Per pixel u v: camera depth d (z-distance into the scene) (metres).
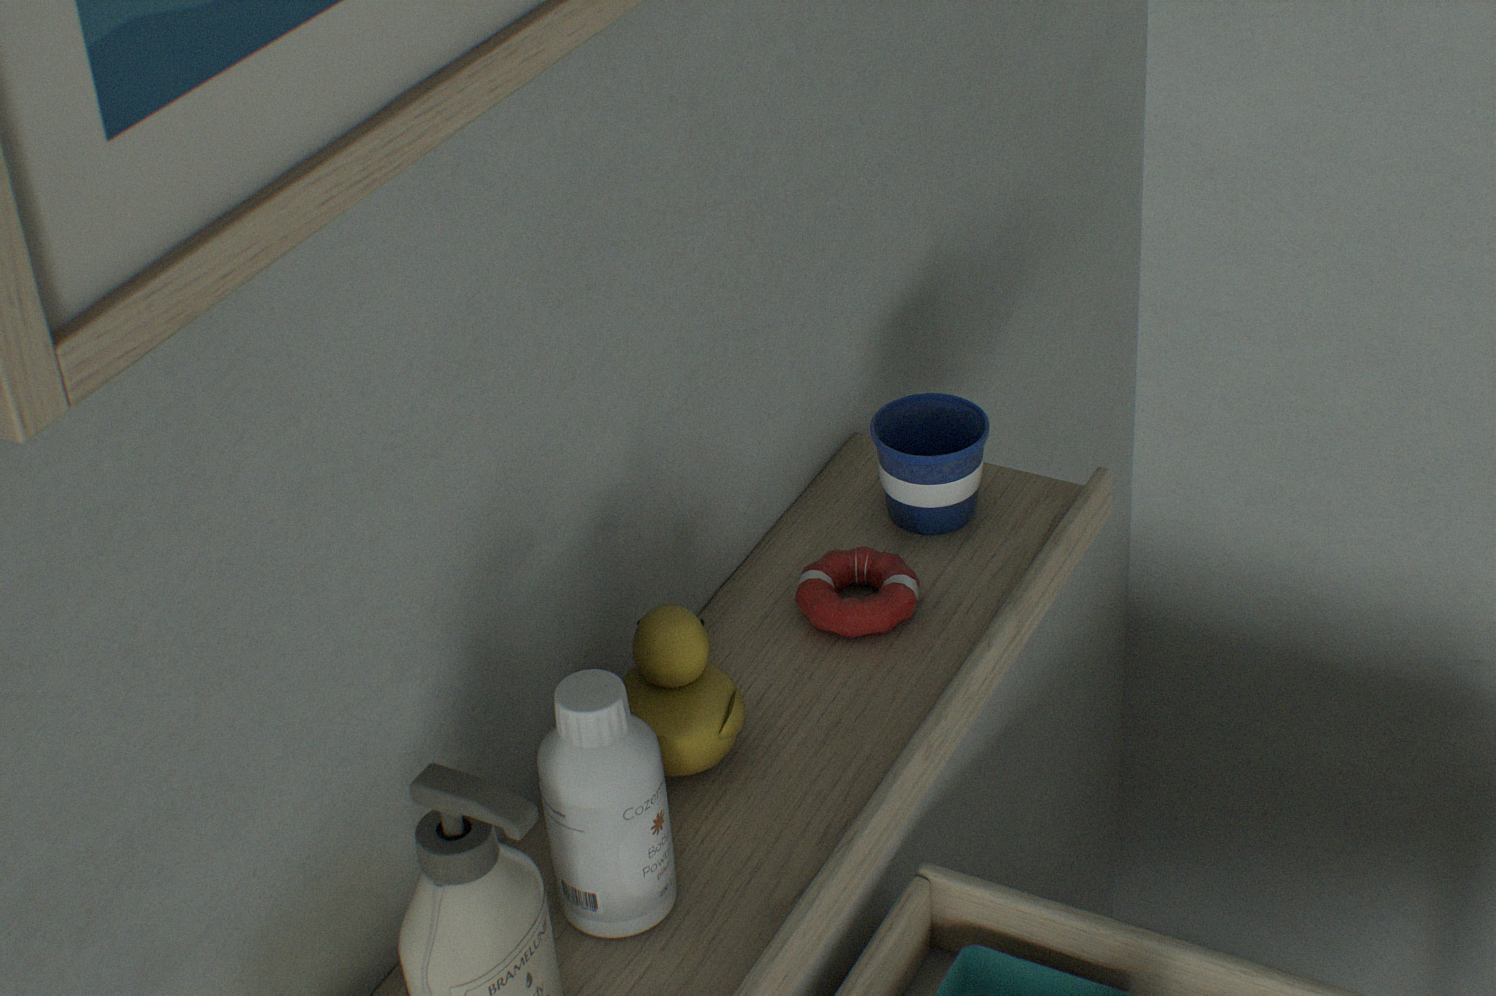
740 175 1.145
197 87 0.742
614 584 1.121
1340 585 1.912
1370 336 1.765
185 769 0.838
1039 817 1.935
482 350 0.962
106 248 0.721
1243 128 1.720
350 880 0.960
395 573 0.940
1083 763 2.028
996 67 1.439
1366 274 1.737
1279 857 2.118
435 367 0.932
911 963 1.571
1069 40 1.555
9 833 0.755
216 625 0.836
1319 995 1.452
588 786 0.959
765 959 0.976
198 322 0.788
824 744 1.118
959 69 1.382
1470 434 1.769
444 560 0.972
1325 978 2.176
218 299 0.765
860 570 1.213
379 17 0.825
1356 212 1.712
